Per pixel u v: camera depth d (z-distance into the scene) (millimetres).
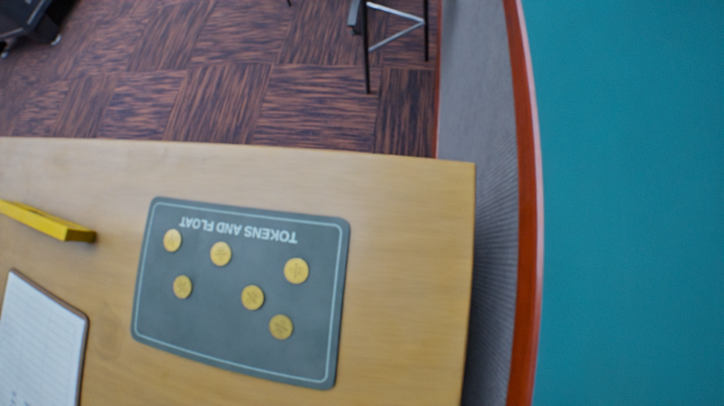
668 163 113
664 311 104
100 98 1366
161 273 260
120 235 272
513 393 231
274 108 1309
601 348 143
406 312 255
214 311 252
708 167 90
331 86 1333
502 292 320
